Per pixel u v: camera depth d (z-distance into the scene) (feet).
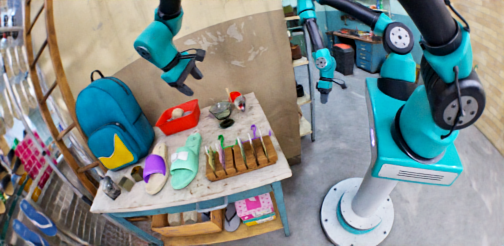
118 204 1.365
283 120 3.421
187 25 2.066
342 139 4.561
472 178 1.293
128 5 1.579
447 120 0.427
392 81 1.327
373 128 1.238
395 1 4.421
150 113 2.751
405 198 2.415
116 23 1.673
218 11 2.041
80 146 2.580
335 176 3.670
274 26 2.319
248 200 2.298
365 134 4.409
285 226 2.403
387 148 0.942
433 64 0.369
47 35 0.737
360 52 7.649
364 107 5.448
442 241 1.064
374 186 1.764
